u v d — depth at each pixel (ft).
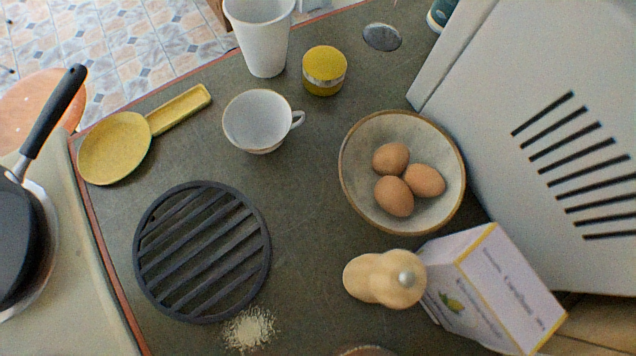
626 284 0.741
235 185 1.294
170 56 5.053
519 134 0.872
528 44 0.694
